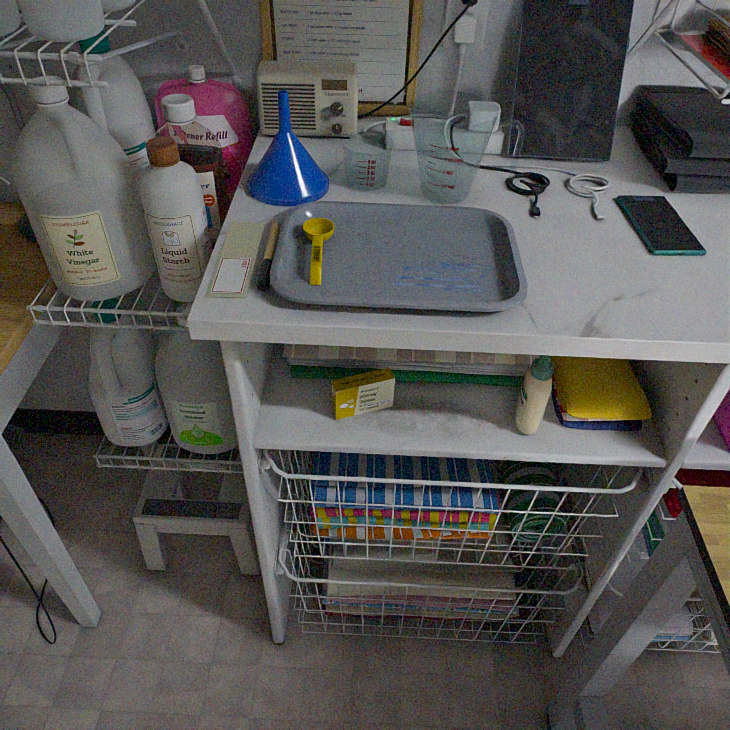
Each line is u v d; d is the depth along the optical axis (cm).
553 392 96.0
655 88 106.1
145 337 111.5
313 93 97.5
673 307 72.7
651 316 71.4
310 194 87.6
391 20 99.5
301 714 126.3
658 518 109.6
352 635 138.1
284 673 131.9
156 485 138.6
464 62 104.4
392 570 133.6
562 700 117.7
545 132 97.6
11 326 97.3
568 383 92.4
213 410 109.3
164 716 125.3
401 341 69.8
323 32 101.1
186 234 85.5
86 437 176.4
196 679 130.6
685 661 136.0
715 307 73.0
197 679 130.6
